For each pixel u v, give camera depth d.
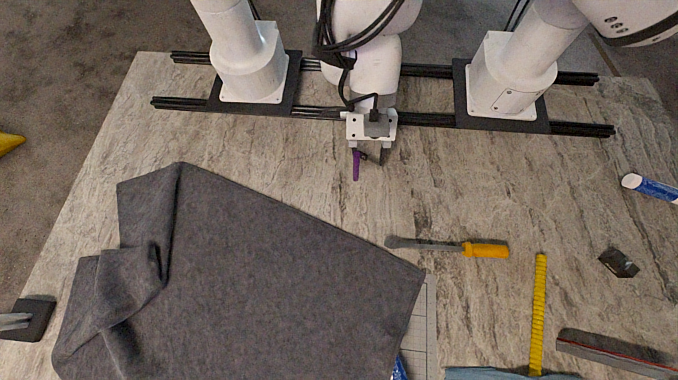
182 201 0.497
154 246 0.450
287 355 0.403
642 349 0.401
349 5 0.292
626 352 0.400
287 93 0.552
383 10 0.295
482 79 0.487
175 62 0.619
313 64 0.587
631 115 0.545
